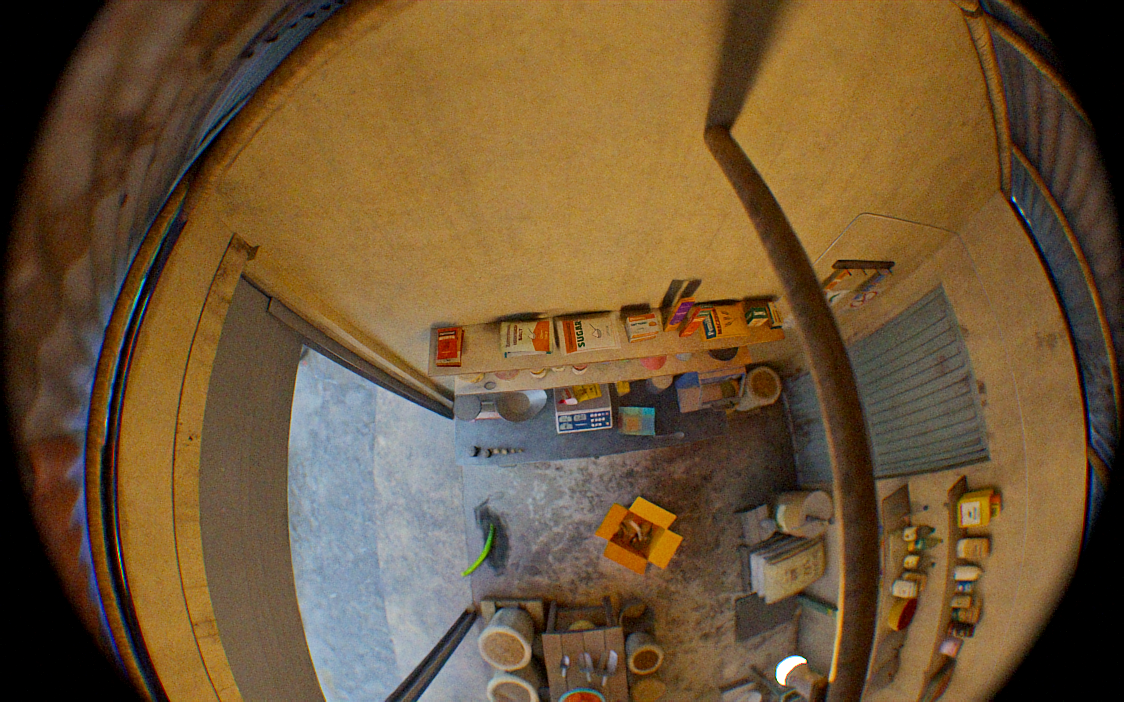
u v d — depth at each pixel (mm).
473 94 438
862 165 549
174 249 349
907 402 1215
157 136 104
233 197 458
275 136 384
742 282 1117
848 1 196
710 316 1180
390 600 1937
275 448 742
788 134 513
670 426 1811
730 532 2190
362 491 2384
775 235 404
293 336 922
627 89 454
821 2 224
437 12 291
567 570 2134
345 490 2372
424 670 1040
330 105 379
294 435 2573
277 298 788
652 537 2216
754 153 575
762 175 634
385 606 1912
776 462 2416
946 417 885
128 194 112
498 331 1221
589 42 371
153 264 533
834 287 1209
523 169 609
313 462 2469
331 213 611
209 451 446
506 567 2144
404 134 482
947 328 915
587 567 2141
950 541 514
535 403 1670
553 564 2158
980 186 437
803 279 365
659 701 1473
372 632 1764
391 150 507
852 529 236
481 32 337
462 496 2398
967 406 740
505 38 353
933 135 372
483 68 396
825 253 945
